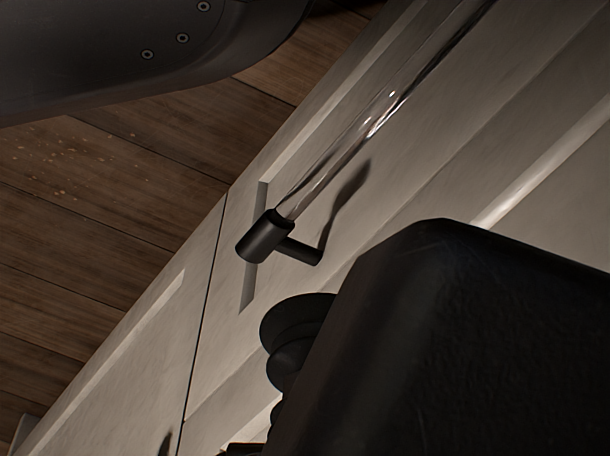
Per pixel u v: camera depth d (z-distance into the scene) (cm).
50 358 113.9
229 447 15.5
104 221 98.3
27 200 96.5
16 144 91.5
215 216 81.0
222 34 55.1
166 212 97.2
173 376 65.4
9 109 59.1
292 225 50.3
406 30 63.4
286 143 72.7
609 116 34.1
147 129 90.0
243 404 50.1
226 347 58.2
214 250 74.7
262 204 71.1
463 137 43.4
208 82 63.9
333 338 5.6
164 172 93.6
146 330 84.4
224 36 55.3
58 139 91.0
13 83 57.6
